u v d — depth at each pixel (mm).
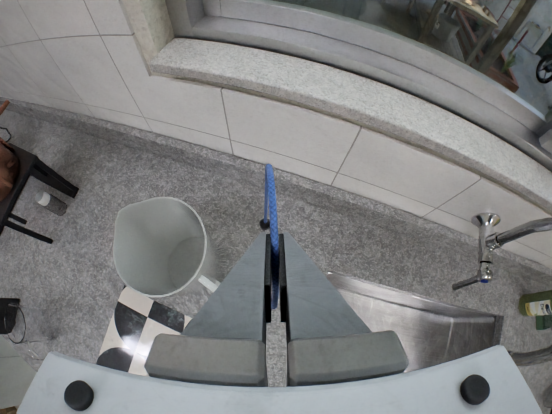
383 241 501
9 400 598
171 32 298
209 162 499
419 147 303
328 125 324
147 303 428
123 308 420
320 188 463
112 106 445
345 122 312
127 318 413
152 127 480
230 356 51
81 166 537
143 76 336
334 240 498
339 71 283
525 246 386
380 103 266
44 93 468
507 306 445
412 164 330
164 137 493
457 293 460
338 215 519
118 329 403
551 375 351
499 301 451
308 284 79
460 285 378
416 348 597
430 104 274
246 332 61
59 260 444
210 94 339
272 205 106
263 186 520
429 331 615
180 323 420
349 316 66
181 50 291
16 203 486
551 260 383
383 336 54
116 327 404
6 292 394
